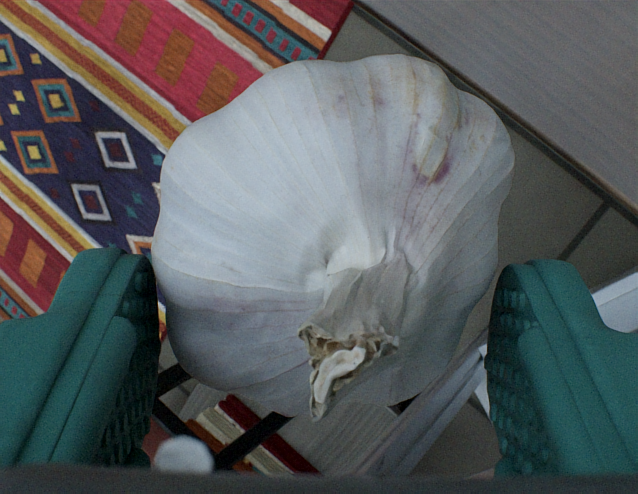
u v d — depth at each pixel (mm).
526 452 106
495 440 1290
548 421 87
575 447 81
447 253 107
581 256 1161
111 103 1476
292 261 104
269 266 105
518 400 109
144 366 121
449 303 111
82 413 83
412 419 895
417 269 103
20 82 1571
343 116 104
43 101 1553
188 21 1361
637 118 353
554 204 1162
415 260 104
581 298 108
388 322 85
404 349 102
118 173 1505
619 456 78
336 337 76
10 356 90
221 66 1352
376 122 105
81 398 85
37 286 1678
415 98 109
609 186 368
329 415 1261
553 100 369
